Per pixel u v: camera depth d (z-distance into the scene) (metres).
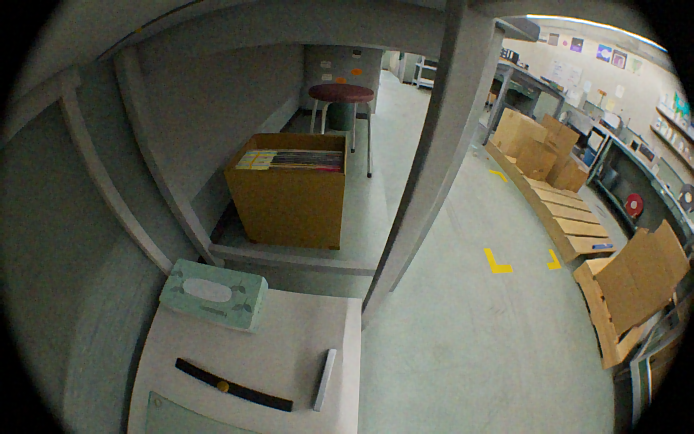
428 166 0.160
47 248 0.093
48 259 0.092
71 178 0.147
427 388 0.426
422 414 0.370
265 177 0.531
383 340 0.535
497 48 0.166
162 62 0.207
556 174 1.046
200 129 0.475
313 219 0.644
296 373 0.293
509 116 1.244
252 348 0.314
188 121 0.416
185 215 0.437
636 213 0.858
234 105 0.626
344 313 0.385
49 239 0.099
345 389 0.279
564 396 0.280
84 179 0.179
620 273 0.370
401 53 3.609
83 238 0.182
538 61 2.453
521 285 0.662
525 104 3.223
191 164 0.466
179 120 0.381
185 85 0.363
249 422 0.212
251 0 0.162
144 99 0.239
